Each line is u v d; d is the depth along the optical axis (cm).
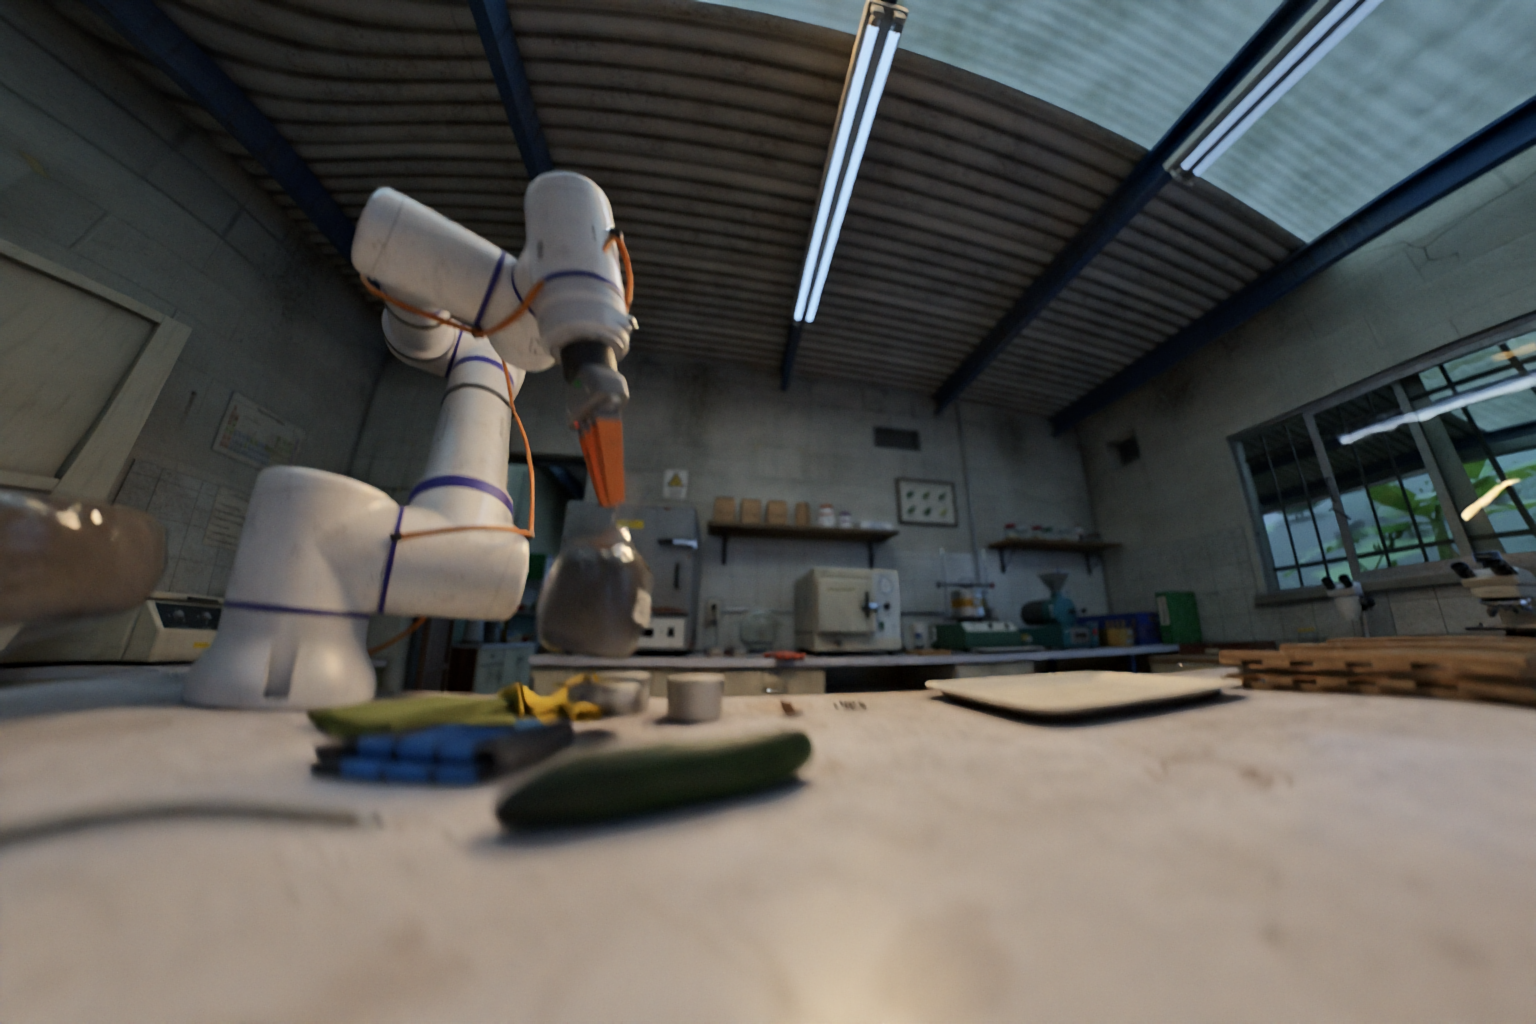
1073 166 132.3
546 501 477.7
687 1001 9.1
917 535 259.7
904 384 277.5
